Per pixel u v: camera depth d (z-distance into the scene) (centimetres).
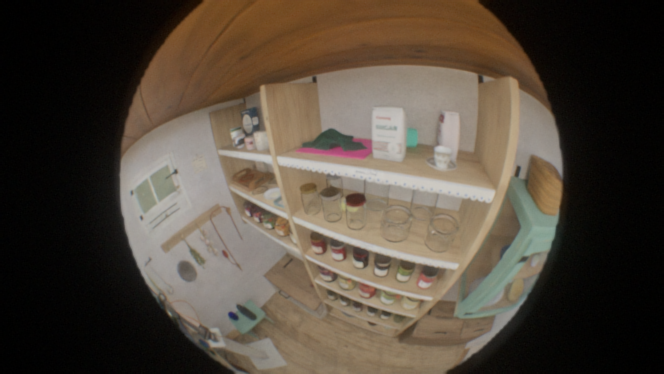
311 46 27.9
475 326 47.9
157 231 49.3
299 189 72.0
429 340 64.4
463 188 30.7
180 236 66.0
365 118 66.6
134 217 29.0
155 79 8.4
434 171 37.3
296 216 69.0
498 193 25.6
